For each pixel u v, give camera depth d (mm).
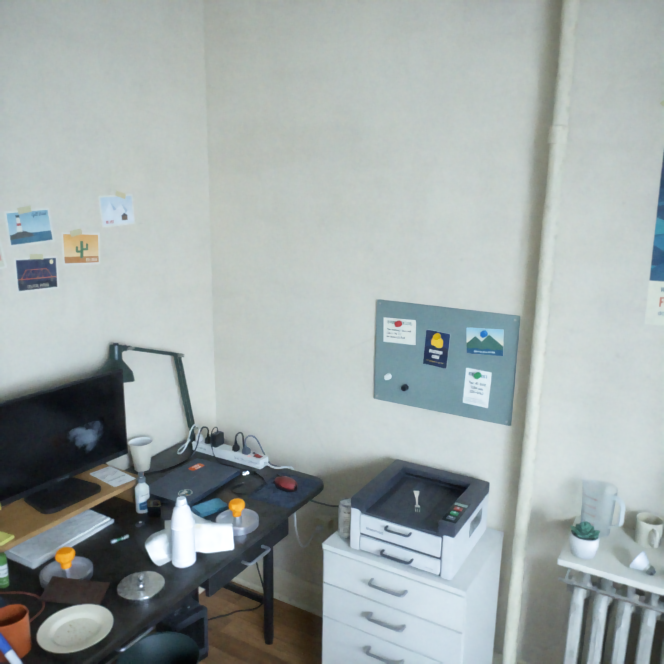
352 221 2327
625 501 2038
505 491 2237
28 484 1886
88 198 2131
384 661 2073
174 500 2138
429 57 2070
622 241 1893
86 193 2121
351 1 2164
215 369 2807
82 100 2062
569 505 2132
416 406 2332
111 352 2212
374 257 2311
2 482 1815
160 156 2378
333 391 2517
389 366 2356
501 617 2343
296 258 2480
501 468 2228
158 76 2319
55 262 2054
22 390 2014
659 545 1940
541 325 1973
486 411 2201
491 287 2118
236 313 2685
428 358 2269
